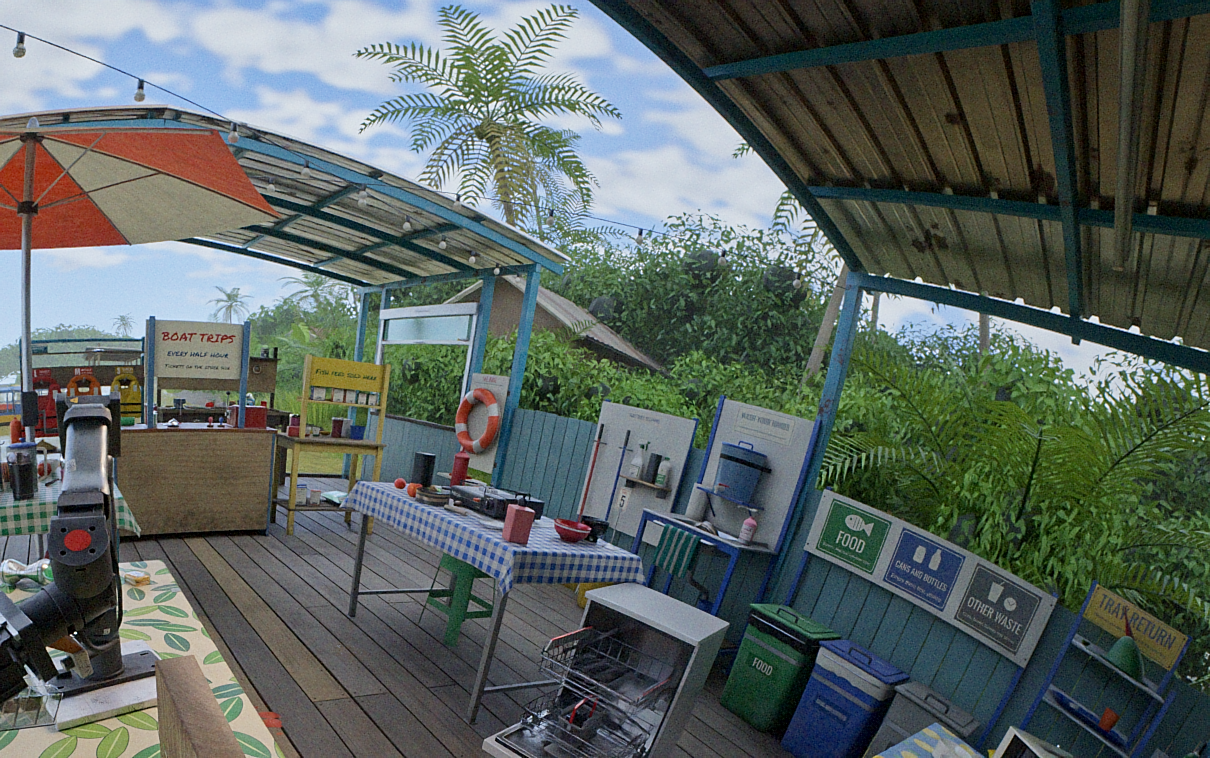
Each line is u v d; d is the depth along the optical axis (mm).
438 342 5053
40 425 5484
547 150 10991
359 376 4027
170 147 1424
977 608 1752
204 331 3460
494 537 2040
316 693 2462
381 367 4039
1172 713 967
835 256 7318
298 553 4168
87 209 2177
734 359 13357
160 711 617
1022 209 741
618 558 2119
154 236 2450
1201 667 3634
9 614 557
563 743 1946
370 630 3072
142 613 1151
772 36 764
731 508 2920
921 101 667
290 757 2069
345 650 2837
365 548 4458
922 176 967
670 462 3216
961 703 1947
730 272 12875
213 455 3972
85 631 804
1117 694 1198
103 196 2060
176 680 580
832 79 804
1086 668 1325
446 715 2411
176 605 1197
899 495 6692
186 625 1116
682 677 1840
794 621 2373
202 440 3878
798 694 2536
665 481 3222
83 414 660
